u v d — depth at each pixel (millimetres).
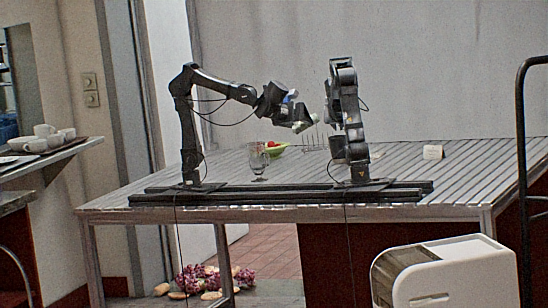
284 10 5764
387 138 5686
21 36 6716
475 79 5479
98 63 6912
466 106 5520
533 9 5323
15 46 6741
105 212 5013
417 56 5562
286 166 5413
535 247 5648
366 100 5693
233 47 5890
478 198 4465
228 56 5914
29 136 6539
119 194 5240
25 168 6055
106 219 5040
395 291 3778
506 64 5411
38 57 6741
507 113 5451
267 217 4761
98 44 6890
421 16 5515
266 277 7188
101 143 7002
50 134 6631
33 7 6718
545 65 5347
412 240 5844
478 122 5512
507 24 5377
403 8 5537
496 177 4769
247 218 4795
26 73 6750
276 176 5233
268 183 5116
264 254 7676
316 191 4681
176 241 7340
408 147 5515
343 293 6016
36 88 6746
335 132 5778
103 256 7139
